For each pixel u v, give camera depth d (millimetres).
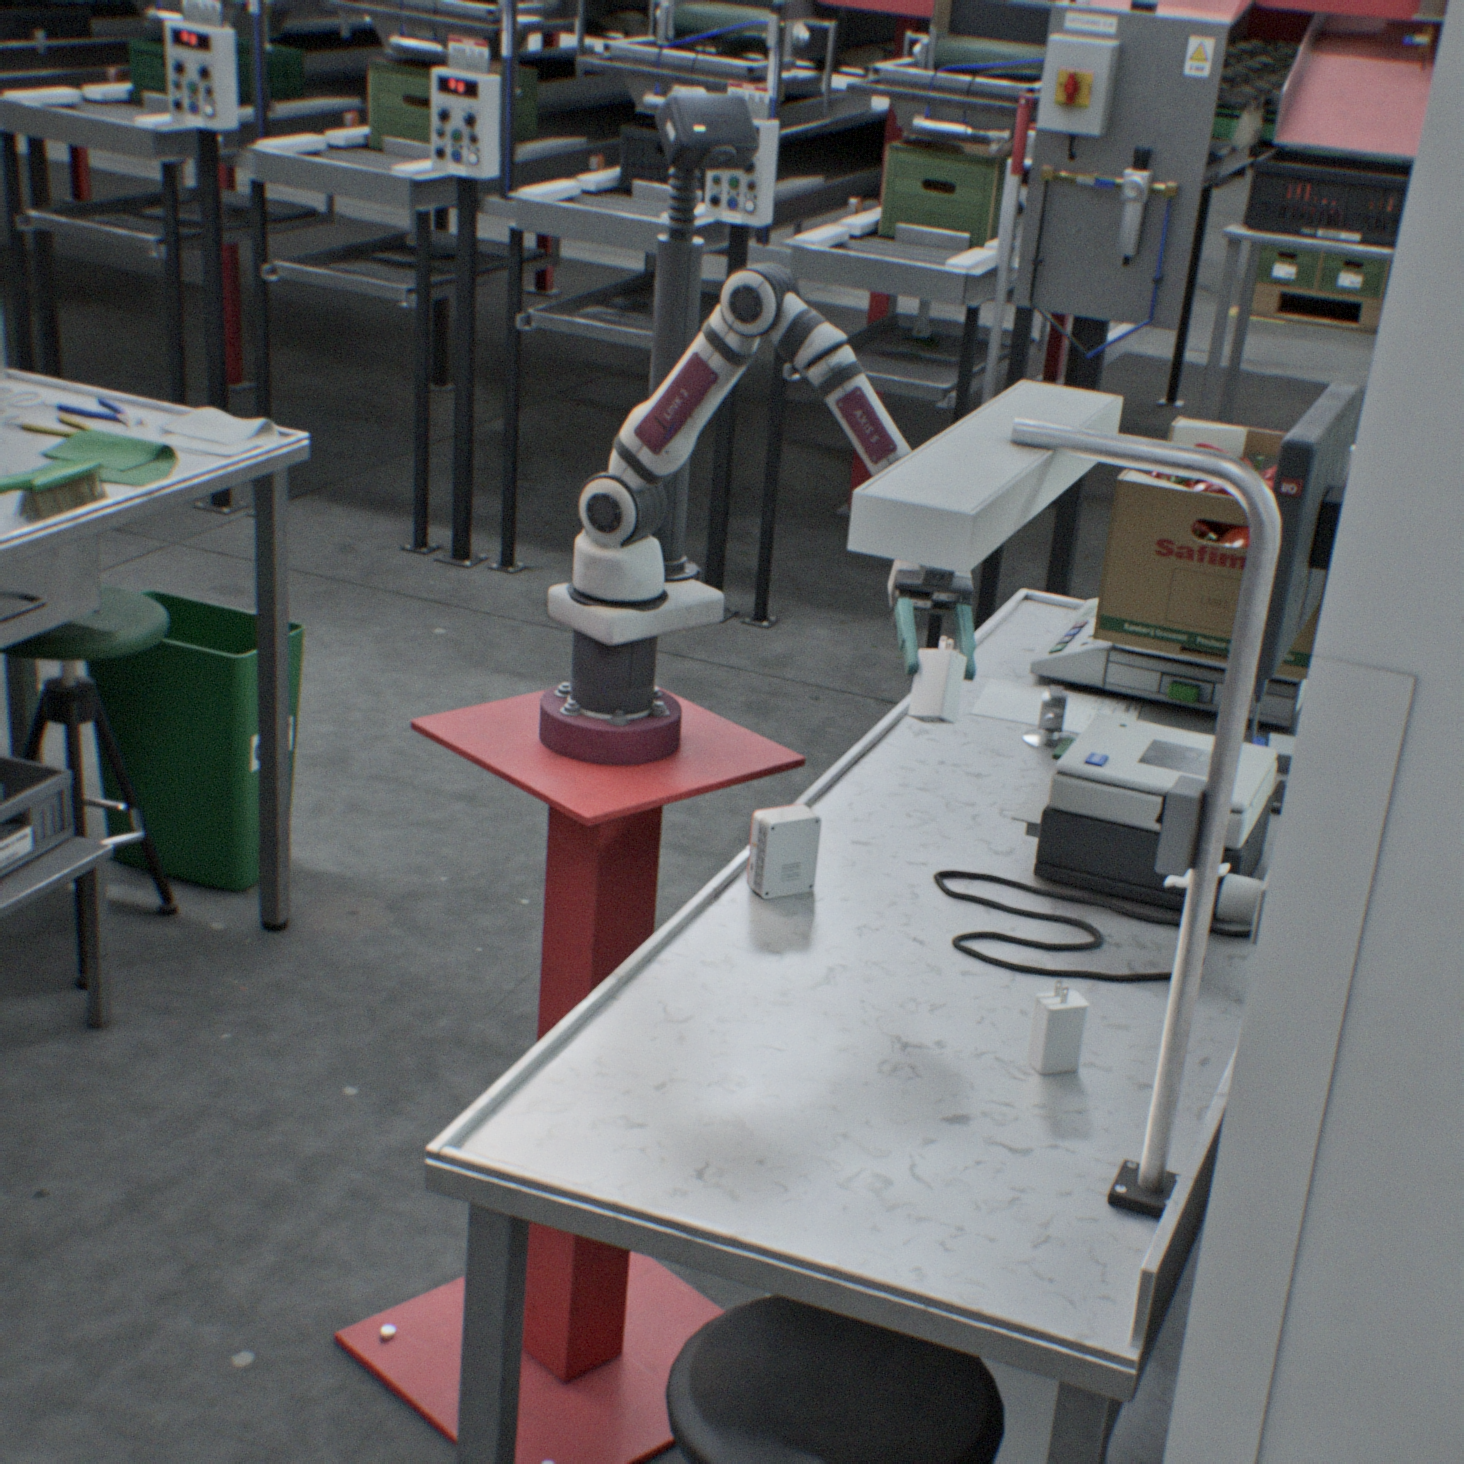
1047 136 4990
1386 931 1399
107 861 4349
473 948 4159
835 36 6289
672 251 2578
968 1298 1736
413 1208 3384
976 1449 2051
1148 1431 2562
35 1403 2931
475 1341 1938
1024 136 4982
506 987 4035
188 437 3749
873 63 6663
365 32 9020
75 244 9518
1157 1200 1889
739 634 5921
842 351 2427
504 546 6200
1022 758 2815
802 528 6877
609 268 10371
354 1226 3330
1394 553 1318
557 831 2769
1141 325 5031
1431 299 1264
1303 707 1365
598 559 2597
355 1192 3410
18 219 6353
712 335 2469
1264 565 1683
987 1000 2211
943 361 6065
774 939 2288
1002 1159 1946
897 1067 2073
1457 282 1256
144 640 3761
